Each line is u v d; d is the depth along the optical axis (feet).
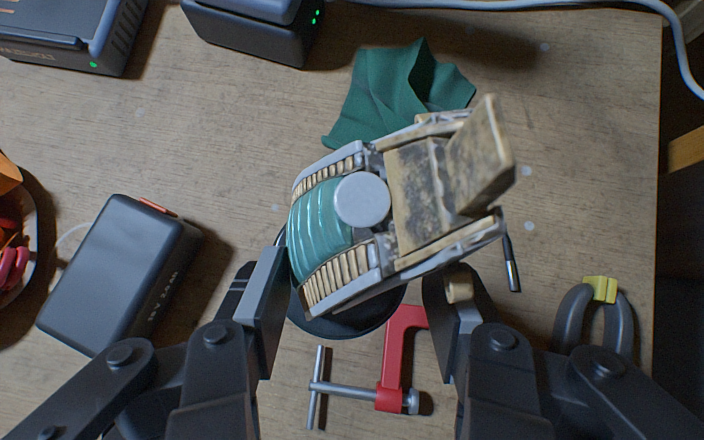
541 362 0.251
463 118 0.190
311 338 1.005
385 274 0.220
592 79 1.126
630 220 1.032
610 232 1.028
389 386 0.917
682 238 2.121
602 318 0.982
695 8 1.144
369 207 0.222
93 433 0.205
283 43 1.061
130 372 0.232
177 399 0.248
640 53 1.137
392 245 0.224
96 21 1.095
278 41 1.060
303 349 1.000
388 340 0.946
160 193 1.113
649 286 0.993
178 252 0.941
